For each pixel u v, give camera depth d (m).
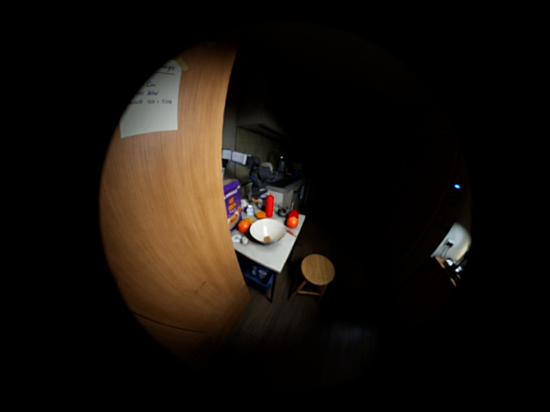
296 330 0.553
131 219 0.067
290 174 1.600
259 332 0.508
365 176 2.401
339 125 2.134
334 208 2.943
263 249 0.511
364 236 1.863
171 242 0.148
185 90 0.076
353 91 0.875
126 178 0.052
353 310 0.679
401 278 0.675
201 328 0.205
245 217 0.738
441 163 0.376
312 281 0.631
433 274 0.314
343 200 2.908
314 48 0.353
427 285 0.323
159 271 0.114
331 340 0.450
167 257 0.137
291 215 0.748
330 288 0.938
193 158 0.162
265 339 0.462
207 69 0.078
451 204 0.283
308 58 0.505
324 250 1.475
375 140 1.915
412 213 0.824
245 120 0.742
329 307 0.743
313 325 0.592
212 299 0.284
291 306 0.756
